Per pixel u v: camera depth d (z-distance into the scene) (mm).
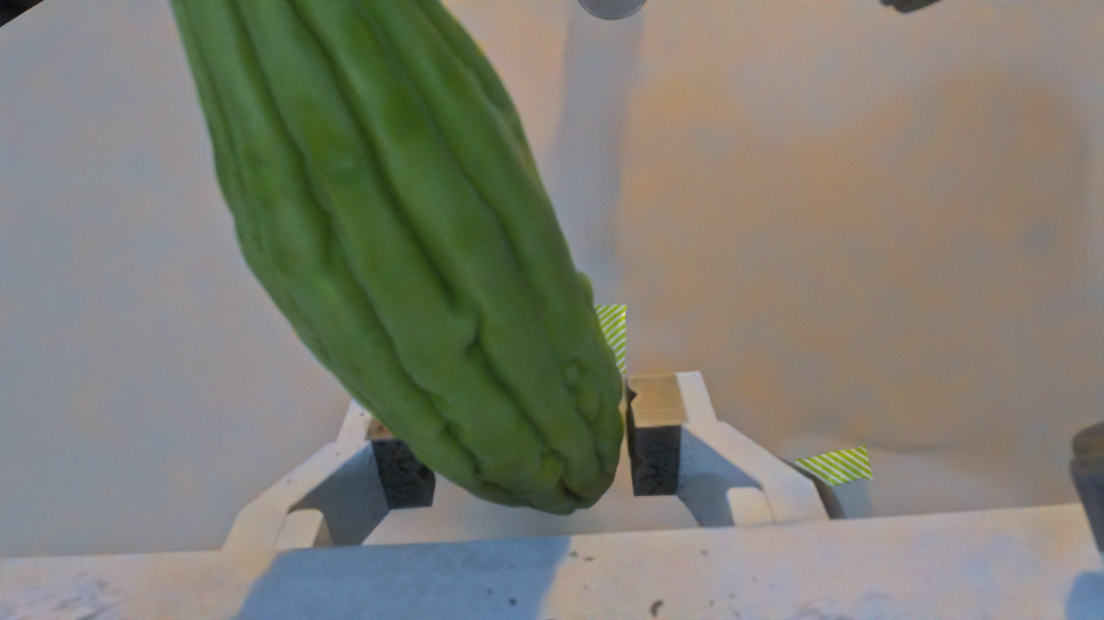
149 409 452
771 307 442
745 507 102
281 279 63
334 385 448
